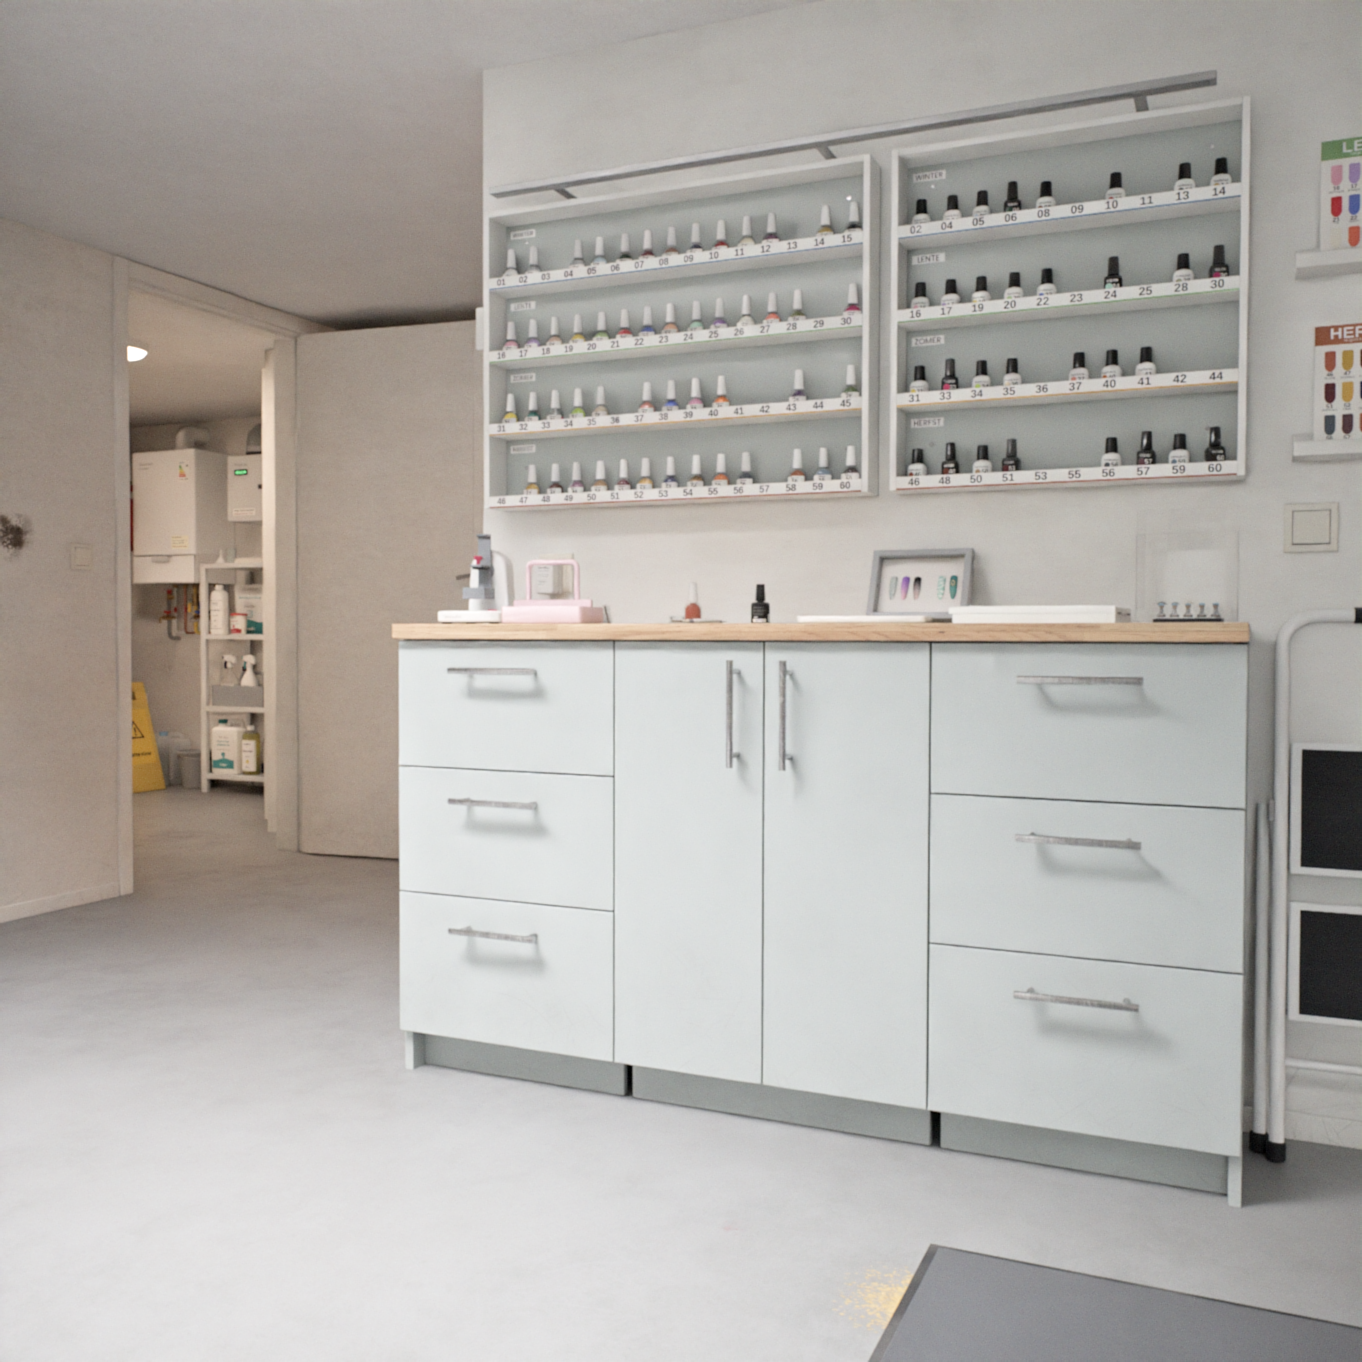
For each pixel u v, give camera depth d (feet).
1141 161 7.350
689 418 8.268
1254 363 7.158
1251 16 7.123
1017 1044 6.633
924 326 7.778
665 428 8.536
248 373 19.718
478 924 7.944
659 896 7.439
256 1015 9.419
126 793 13.764
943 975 6.780
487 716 7.882
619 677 7.510
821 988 7.055
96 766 13.458
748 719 7.190
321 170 11.096
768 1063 7.191
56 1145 7.013
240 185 11.472
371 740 16.015
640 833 7.479
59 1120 7.374
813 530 8.216
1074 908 6.502
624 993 7.546
